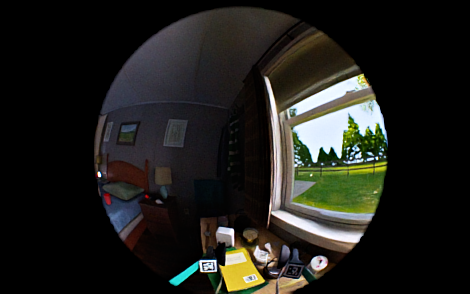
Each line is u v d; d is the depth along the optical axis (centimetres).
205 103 125.8
